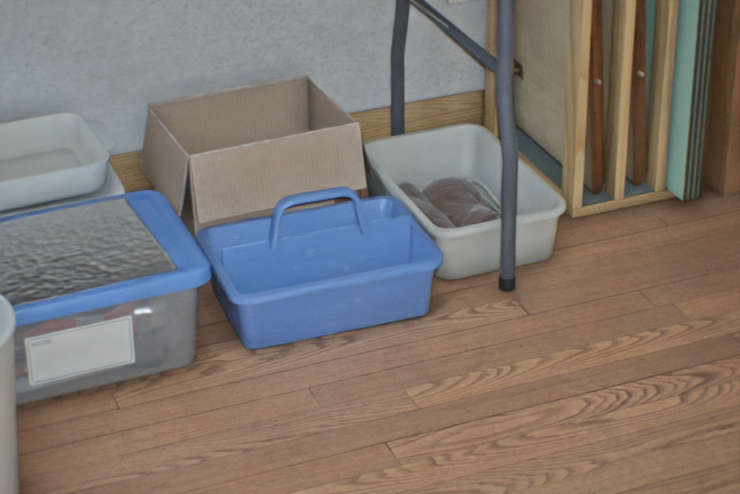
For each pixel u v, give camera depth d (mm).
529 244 2795
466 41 2698
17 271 2472
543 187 2848
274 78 3048
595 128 2922
